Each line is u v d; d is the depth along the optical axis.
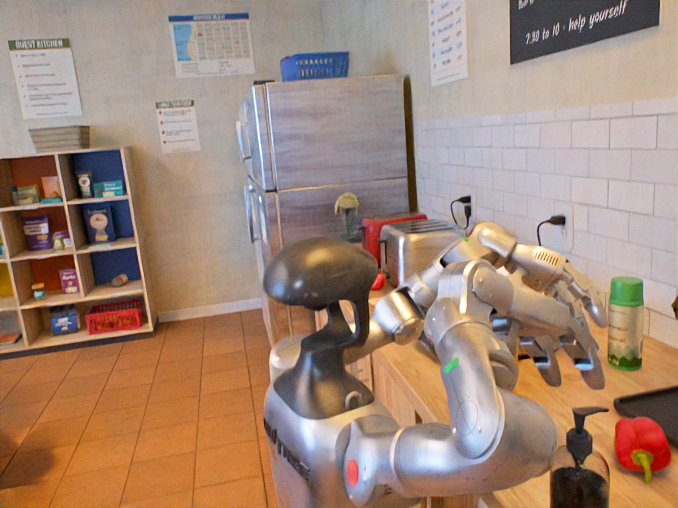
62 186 3.885
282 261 0.638
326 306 0.671
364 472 0.557
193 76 4.308
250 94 2.676
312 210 2.673
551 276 0.801
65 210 3.919
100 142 4.264
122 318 4.211
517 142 1.768
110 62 4.173
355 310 0.653
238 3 4.283
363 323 0.662
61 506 2.314
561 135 1.540
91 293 4.177
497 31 1.833
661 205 1.222
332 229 2.713
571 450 0.671
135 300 4.474
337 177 2.668
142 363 3.769
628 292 1.106
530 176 1.718
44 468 2.606
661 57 1.192
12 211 4.070
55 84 4.117
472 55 2.024
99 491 2.391
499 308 0.574
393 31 2.826
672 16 1.152
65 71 4.115
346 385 0.670
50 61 4.082
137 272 4.487
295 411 0.658
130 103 4.256
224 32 4.295
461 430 0.444
